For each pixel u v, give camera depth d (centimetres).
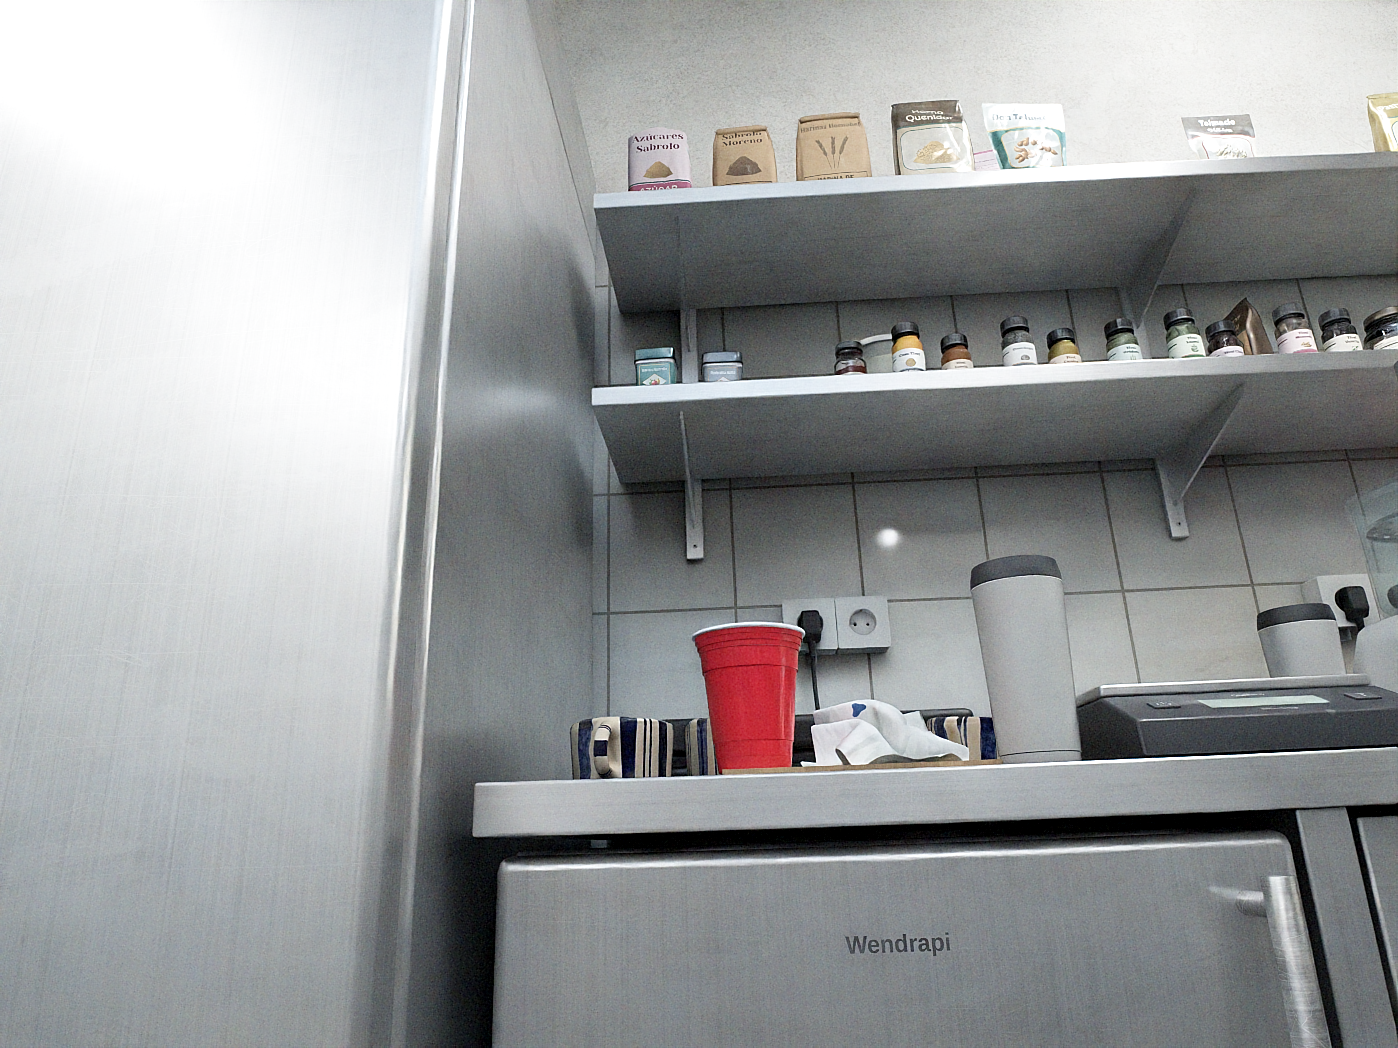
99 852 57.6
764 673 75.5
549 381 117.5
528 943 68.4
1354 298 157.1
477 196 86.7
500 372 92.6
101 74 79.2
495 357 90.9
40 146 76.9
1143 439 140.7
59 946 55.9
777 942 67.5
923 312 160.8
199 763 59.1
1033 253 148.7
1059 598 79.1
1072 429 136.5
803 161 144.6
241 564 63.5
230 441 66.6
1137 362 122.4
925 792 68.2
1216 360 121.8
